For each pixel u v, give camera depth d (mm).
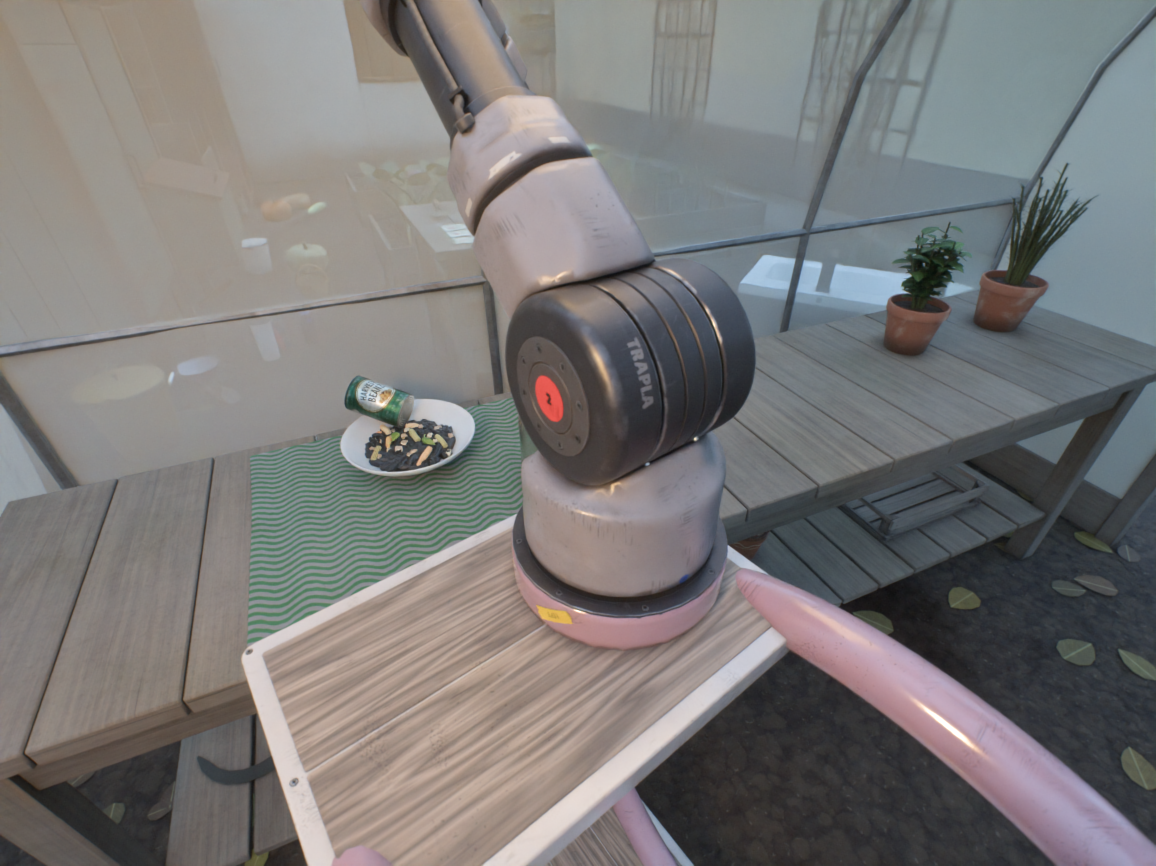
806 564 1568
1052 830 316
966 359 1416
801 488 1015
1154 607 1678
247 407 1214
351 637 434
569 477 375
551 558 411
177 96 860
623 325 312
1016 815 328
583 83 1085
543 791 344
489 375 1434
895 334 1421
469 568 490
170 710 697
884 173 1555
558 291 329
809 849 1184
